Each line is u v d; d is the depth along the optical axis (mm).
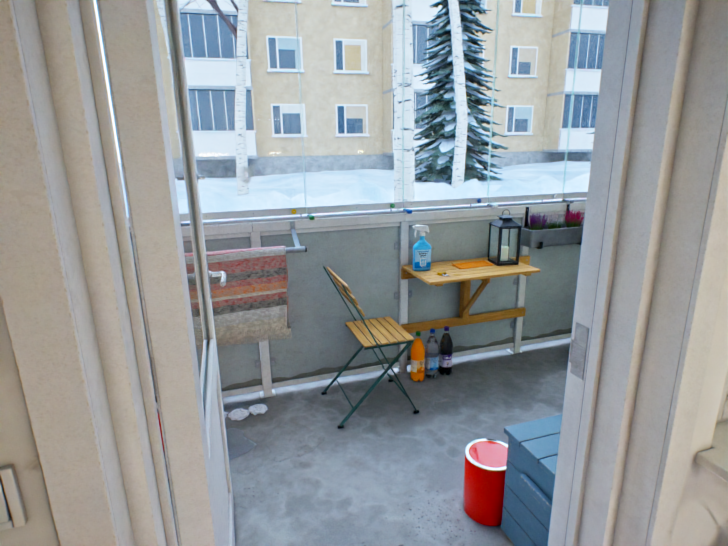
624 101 897
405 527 1848
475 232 3022
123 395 648
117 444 662
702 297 849
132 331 700
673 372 904
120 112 723
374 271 2862
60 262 504
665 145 845
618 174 927
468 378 3014
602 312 1001
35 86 483
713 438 1023
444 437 2412
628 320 955
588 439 1085
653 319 934
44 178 481
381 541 1784
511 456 1681
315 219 2637
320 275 2756
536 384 2927
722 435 1033
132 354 682
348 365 2970
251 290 2421
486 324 3237
